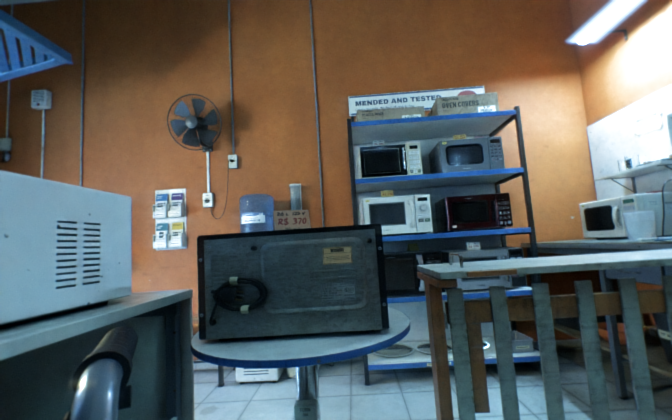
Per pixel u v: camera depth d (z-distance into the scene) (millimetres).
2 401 959
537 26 2857
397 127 2449
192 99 2625
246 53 2928
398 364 2165
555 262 859
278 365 638
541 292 903
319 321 768
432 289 905
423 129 2532
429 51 2869
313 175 2795
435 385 908
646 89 2197
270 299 772
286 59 2909
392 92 2844
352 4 2939
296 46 2918
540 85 2803
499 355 891
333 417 1788
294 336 797
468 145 2382
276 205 2780
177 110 2630
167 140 2873
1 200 526
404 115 2375
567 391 1906
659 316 1634
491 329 2606
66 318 606
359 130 2461
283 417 1822
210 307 781
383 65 2871
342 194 2770
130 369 250
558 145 2746
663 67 2071
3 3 3058
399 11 2916
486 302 914
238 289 803
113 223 762
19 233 550
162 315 924
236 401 2055
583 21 2718
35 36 1995
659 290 902
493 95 2367
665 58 2055
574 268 791
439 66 2852
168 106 2904
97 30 3003
